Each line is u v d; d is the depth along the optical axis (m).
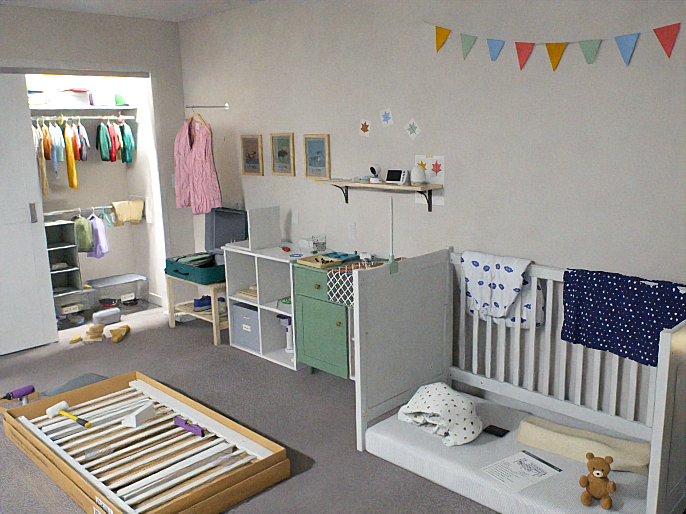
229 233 5.121
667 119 2.717
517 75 3.173
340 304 3.734
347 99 4.019
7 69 4.376
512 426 3.086
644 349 2.768
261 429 3.397
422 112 3.622
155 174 5.293
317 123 4.248
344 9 3.913
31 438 3.124
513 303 3.247
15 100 4.443
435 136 3.586
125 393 3.871
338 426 3.409
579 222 3.069
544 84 3.080
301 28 4.208
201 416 3.346
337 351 3.821
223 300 5.164
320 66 4.141
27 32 4.428
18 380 4.149
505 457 2.805
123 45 4.922
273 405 3.684
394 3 3.637
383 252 4.014
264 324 4.424
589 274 2.904
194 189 4.768
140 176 5.689
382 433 3.052
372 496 2.764
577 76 2.960
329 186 4.265
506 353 3.486
